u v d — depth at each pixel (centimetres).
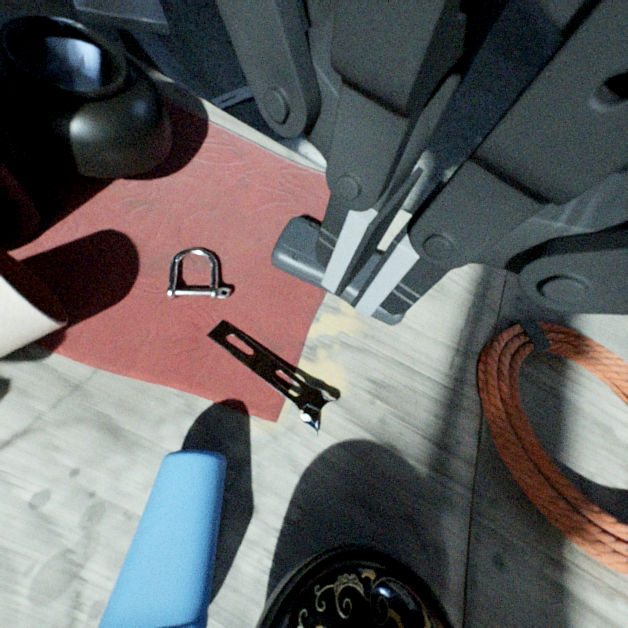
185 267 39.3
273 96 6.2
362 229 7.5
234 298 39.0
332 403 36.5
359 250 8.1
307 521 31.4
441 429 38.1
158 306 36.6
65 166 37.0
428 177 215.3
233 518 30.3
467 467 37.0
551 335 44.6
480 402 40.7
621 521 38.6
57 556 27.4
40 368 32.1
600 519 35.0
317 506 32.1
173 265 38.0
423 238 6.5
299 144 136.6
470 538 34.3
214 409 33.5
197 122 49.5
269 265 42.1
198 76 204.5
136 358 33.8
